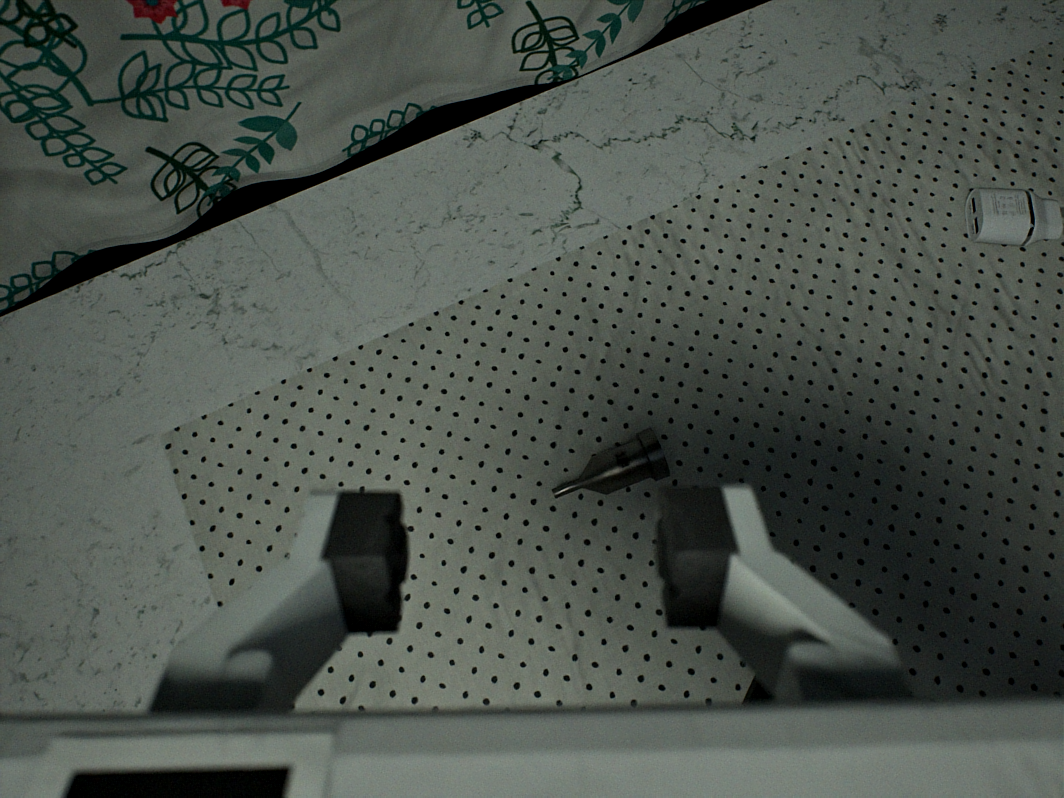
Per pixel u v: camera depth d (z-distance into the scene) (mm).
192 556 498
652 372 532
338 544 122
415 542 495
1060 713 88
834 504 496
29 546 503
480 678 465
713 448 511
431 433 521
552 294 556
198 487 513
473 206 586
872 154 591
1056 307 540
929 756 84
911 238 564
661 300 552
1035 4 641
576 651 469
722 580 123
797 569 116
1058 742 85
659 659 465
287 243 580
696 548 120
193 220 588
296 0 477
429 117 1347
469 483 508
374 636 475
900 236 564
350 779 83
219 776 83
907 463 504
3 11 405
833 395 522
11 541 505
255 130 552
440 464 513
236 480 514
